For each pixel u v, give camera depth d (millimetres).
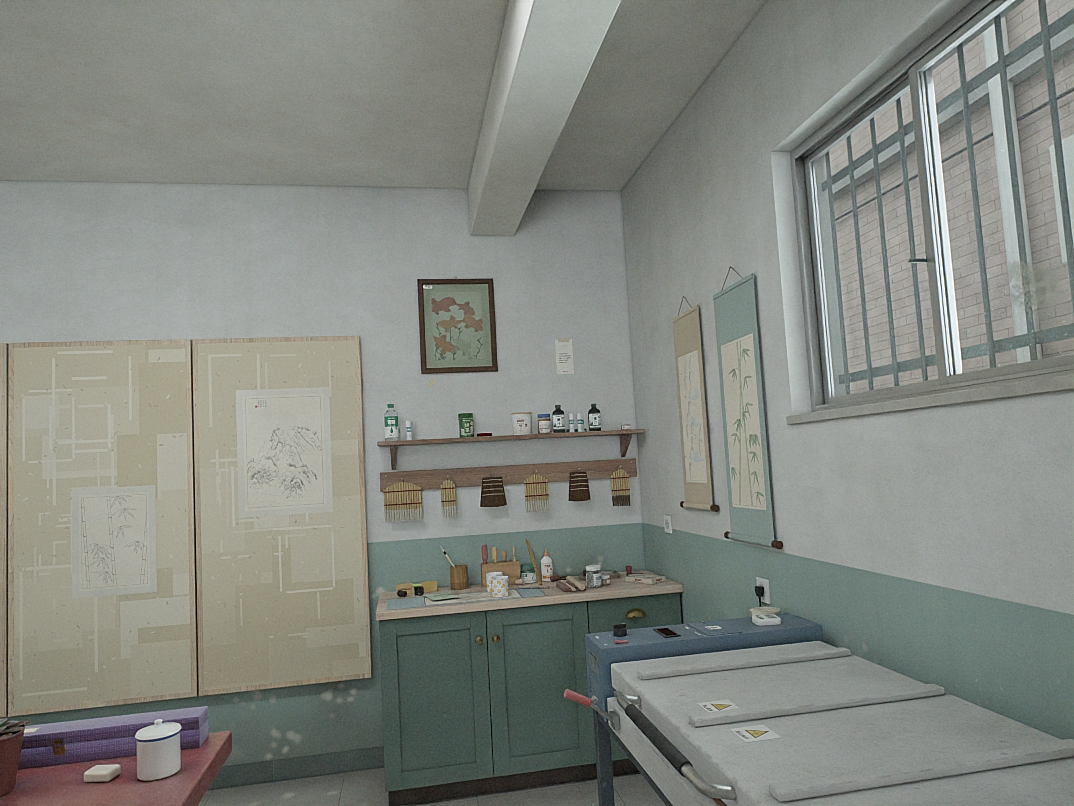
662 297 3539
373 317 3805
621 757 3319
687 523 3340
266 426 3604
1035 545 1488
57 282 3537
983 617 1629
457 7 2401
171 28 2427
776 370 2489
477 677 3231
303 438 3631
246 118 3058
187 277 3650
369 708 3633
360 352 3777
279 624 3538
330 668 3564
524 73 2340
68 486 3418
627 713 1653
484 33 2553
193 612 3472
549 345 3968
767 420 2565
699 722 1512
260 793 3396
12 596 3337
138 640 3417
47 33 2417
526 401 3917
